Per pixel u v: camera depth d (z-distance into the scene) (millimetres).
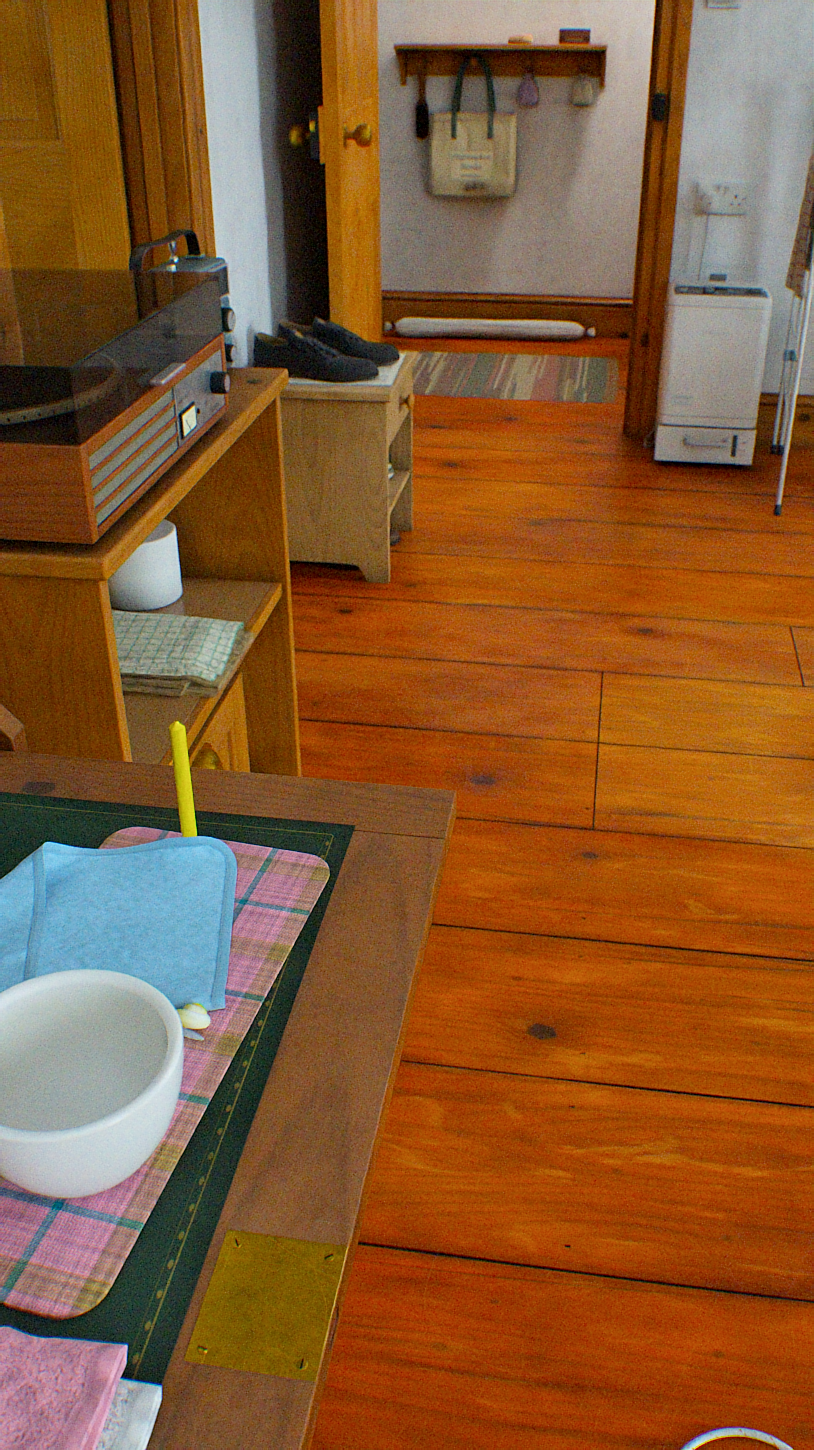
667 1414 1208
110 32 2453
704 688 2493
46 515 1079
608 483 3543
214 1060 596
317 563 3051
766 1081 1588
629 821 2094
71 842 754
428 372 4584
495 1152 1493
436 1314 1306
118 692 1170
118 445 1128
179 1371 461
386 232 5000
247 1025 616
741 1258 1362
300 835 760
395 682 2522
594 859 2002
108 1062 567
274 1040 610
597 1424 1200
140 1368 461
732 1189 1442
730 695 2468
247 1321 479
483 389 4382
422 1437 1191
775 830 2069
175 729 692
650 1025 1678
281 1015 625
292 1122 566
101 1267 497
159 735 1407
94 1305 483
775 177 3463
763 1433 1182
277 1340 472
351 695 2476
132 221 2497
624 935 1840
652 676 2538
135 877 717
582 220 4856
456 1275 1347
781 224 3522
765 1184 1448
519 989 1741
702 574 2984
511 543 3157
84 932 674
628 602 2848
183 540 1767
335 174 2887
